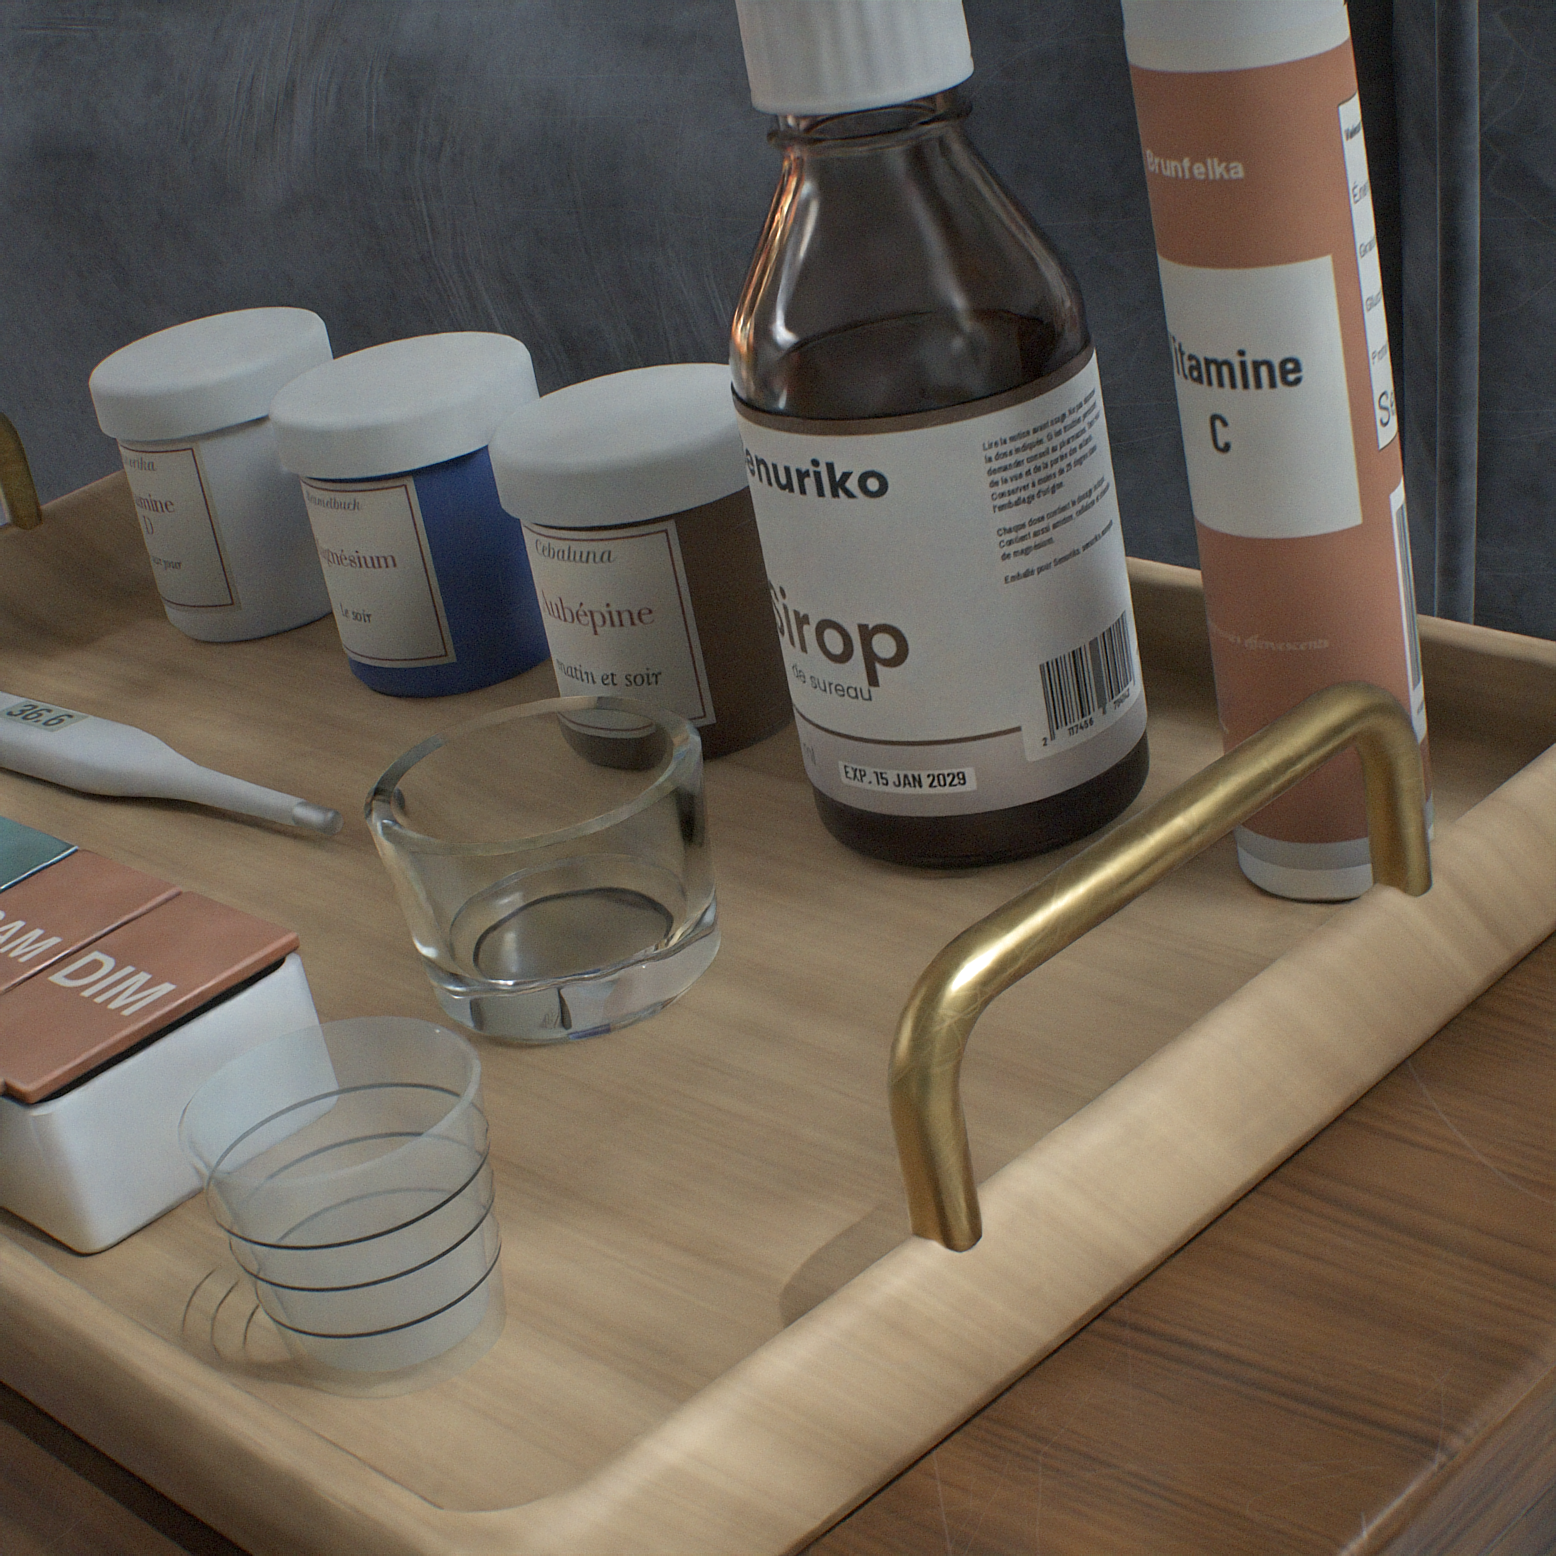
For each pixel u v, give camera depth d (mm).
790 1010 423
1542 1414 329
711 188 772
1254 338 385
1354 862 419
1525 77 641
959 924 437
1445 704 450
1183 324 391
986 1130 386
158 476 580
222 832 512
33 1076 382
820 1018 419
